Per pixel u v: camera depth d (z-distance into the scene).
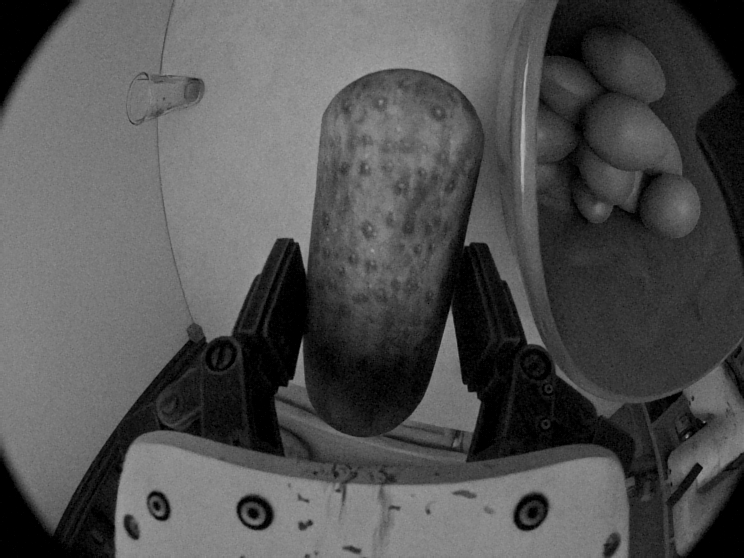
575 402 0.055
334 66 0.284
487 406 0.072
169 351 0.591
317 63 0.285
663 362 0.110
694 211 0.103
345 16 0.239
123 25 0.151
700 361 0.084
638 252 0.188
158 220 0.481
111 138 0.280
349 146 0.068
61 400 0.225
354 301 0.079
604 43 0.078
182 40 0.270
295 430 0.751
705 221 0.105
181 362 0.601
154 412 0.053
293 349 0.087
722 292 0.081
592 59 0.096
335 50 0.271
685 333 0.107
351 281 0.077
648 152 0.099
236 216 0.448
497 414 0.071
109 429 0.353
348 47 0.266
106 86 0.208
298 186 0.391
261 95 0.323
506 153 0.078
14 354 0.120
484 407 0.073
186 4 0.220
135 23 0.173
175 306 0.598
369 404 0.089
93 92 0.187
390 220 0.070
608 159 0.128
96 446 0.296
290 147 0.360
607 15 0.061
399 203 0.069
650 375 0.109
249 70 0.302
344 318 0.081
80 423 0.266
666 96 0.096
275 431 0.068
